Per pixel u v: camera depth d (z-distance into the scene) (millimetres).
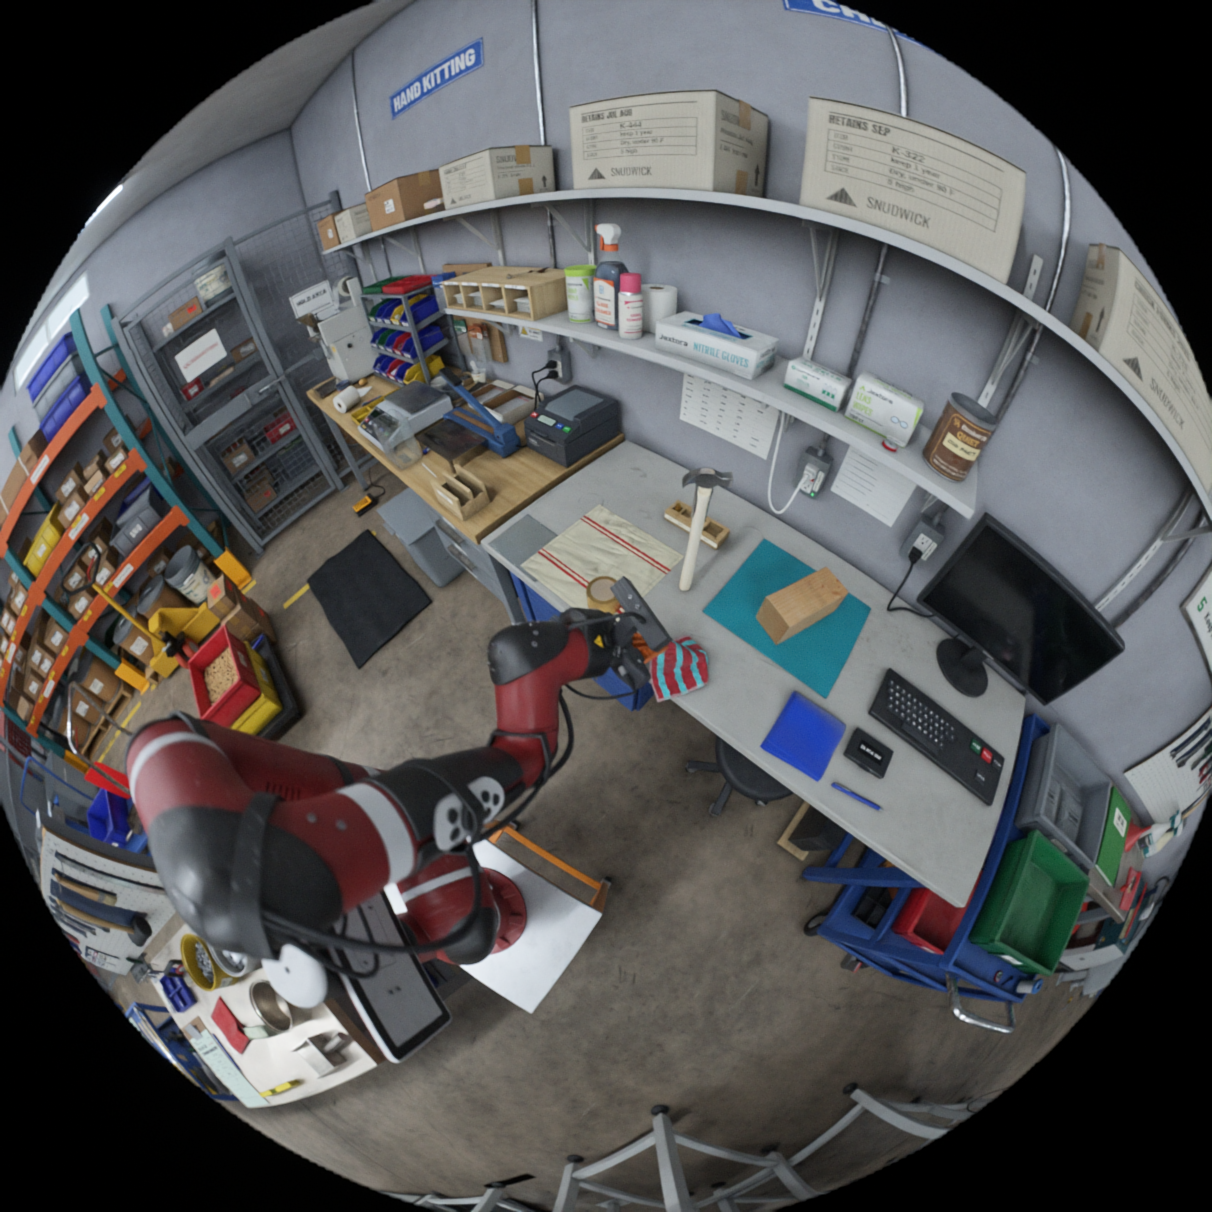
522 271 1021
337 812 220
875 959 873
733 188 467
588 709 1736
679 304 881
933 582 739
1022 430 480
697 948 1141
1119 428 278
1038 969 243
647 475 1234
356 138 894
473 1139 527
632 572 1017
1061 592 477
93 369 674
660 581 1000
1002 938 400
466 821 310
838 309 628
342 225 1156
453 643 1940
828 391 628
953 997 327
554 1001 1028
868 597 950
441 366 1682
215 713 1244
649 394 1178
